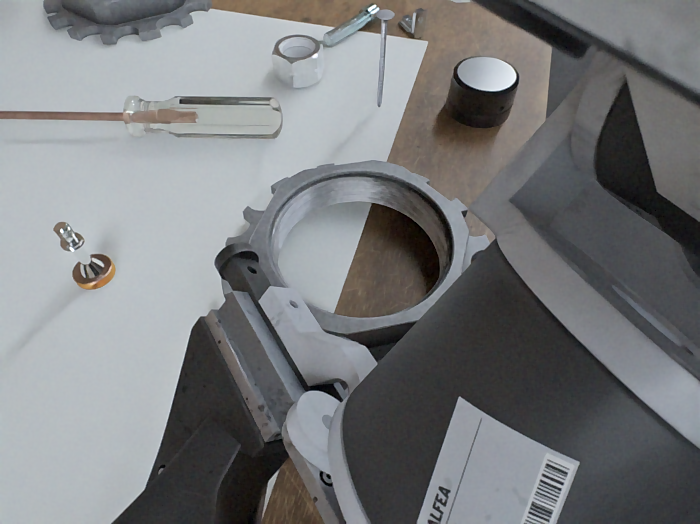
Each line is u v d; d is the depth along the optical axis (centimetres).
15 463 18.8
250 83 33.0
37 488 18.3
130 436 19.4
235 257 14.8
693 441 6.0
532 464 6.7
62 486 18.3
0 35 36.5
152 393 20.4
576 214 126.3
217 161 28.5
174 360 21.3
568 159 9.1
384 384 8.9
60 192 27.2
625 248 119.8
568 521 6.6
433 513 7.4
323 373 12.0
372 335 20.0
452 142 29.8
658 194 7.5
